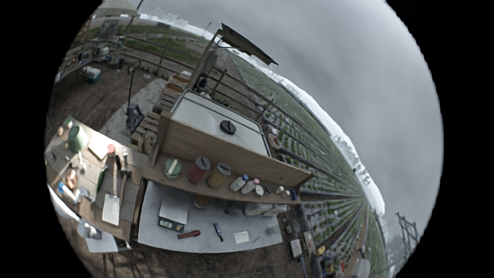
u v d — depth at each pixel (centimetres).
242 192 82.0
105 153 62.6
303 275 150.1
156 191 79.0
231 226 97.9
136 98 214.5
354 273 172.4
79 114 78.2
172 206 75.4
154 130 189.5
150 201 70.5
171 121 53.2
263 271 136.5
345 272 181.8
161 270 71.6
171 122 53.6
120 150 77.3
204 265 108.7
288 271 150.5
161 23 1162.4
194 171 60.2
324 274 137.0
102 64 161.8
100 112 125.8
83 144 43.6
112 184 56.7
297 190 121.1
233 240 88.5
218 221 94.8
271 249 178.7
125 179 66.1
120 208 51.9
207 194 67.3
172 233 65.4
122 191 58.8
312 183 408.6
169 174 56.5
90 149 50.5
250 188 78.1
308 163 548.7
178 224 70.1
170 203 75.9
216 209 102.3
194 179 63.5
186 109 111.7
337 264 173.9
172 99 225.8
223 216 101.1
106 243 28.3
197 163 58.2
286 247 196.0
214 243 78.1
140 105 213.0
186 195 94.3
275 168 92.6
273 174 98.4
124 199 58.9
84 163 40.5
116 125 146.7
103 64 165.7
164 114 48.6
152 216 64.2
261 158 81.5
